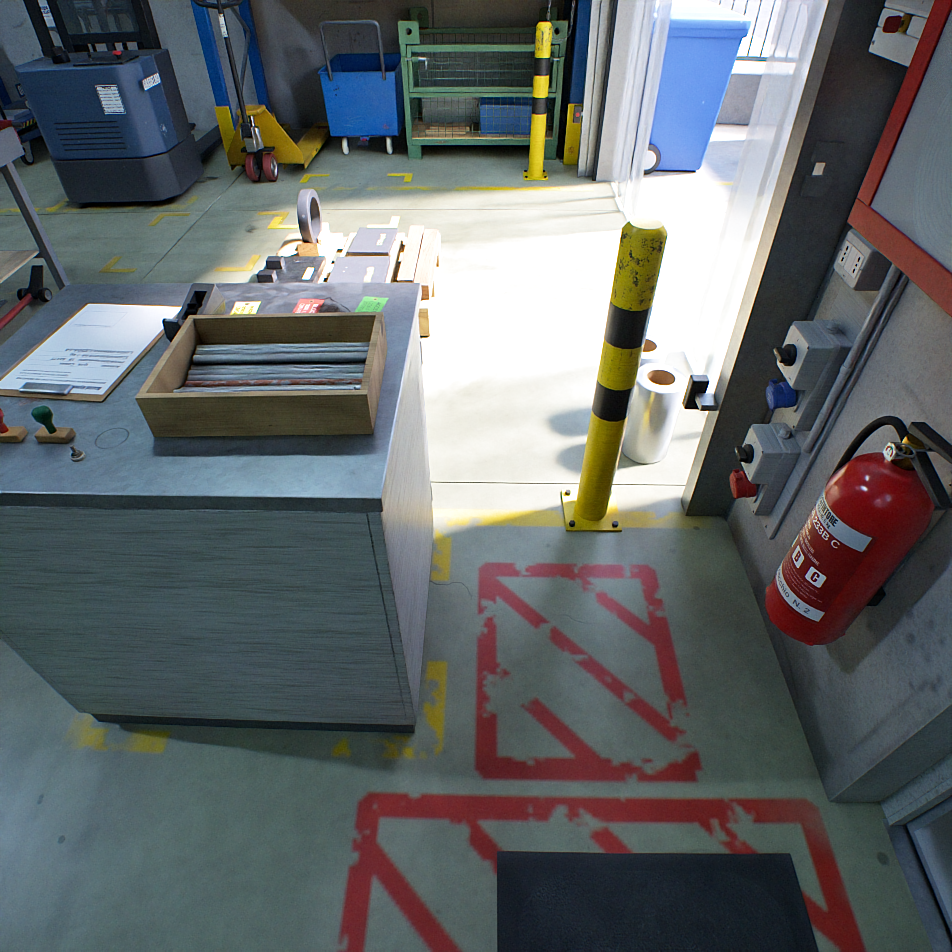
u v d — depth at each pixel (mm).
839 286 1250
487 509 1881
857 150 1120
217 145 4619
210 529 864
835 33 991
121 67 3286
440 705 1423
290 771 1313
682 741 1356
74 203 3902
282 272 2651
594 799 1269
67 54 3371
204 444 894
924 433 840
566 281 2997
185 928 1102
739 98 5059
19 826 1225
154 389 888
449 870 1175
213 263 3185
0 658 1509
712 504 1818
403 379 1017
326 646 1088
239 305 1201
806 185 1158
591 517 1822
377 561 906
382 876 1167
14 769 1309
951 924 1070
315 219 2971
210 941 1087
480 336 2622
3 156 2374
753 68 7154
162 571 940
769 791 1274
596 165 4017
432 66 4797
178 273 3104
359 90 4189
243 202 3845
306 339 1051
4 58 4769
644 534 1803
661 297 2875
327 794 1279
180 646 1105
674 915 1111
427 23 4497
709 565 1717
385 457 870
